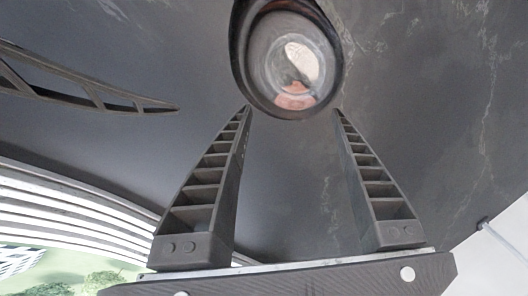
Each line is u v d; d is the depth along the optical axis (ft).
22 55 0.180
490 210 2.267
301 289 0.174
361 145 0.348
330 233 1.709
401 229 0.252
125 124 0.732
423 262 0.218
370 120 1.120
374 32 0.779
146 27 0.589
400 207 0.300
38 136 0.705
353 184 0.319
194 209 0.207
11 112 0.663
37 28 0.572
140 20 0.580
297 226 1.544
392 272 0.203
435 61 0.938
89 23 0.573
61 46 0.591
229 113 0.867
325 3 0.663
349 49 0.813
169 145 0.856
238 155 0.291
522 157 1.742
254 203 1.286
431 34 0.833
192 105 0.777
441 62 0.947
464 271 3.387
